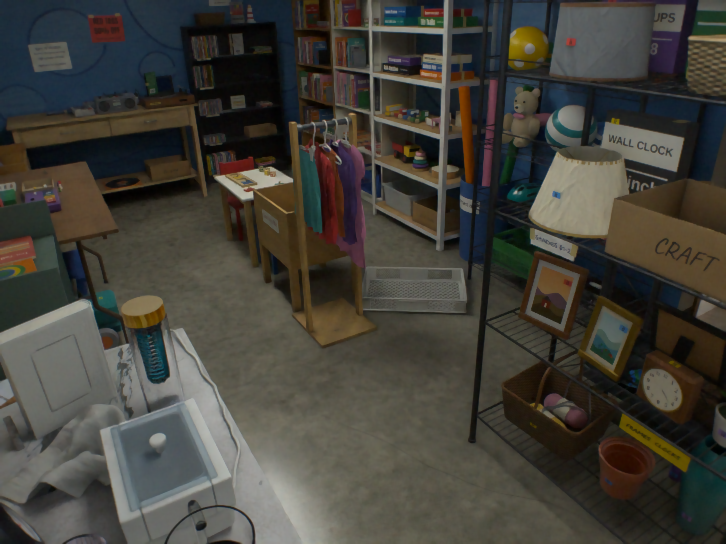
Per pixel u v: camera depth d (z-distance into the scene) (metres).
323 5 5.135
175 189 5.332
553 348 2.219
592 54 1.316
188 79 5.123
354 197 2.554
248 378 2.593
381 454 2.132
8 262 1.809
